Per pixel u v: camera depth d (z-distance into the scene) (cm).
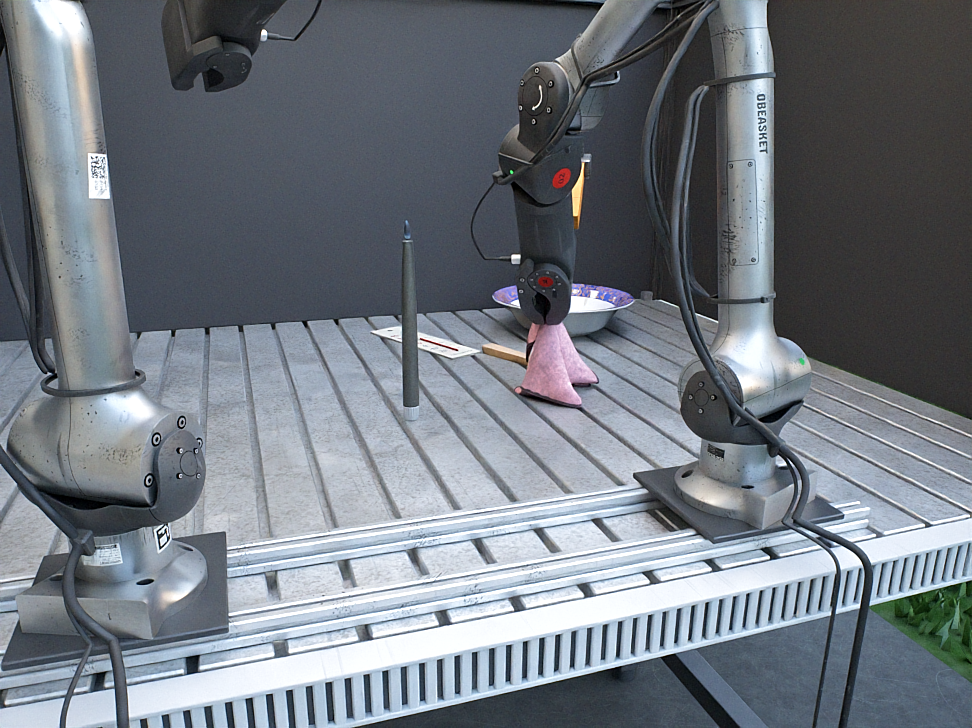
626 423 93.2
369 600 53.8
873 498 74.1
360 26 132.2
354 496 73.7
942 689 182.2
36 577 54.6
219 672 49.6
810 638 201.6
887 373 108.0
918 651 196.1
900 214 103.5
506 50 141.4
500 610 56.2
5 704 46.1
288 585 58.9
